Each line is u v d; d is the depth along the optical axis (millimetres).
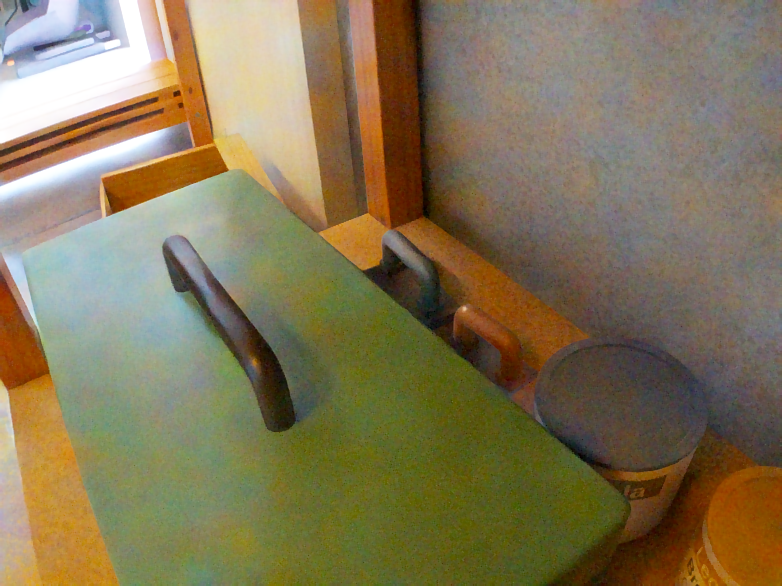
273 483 268
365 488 264
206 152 1069
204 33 1213
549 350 602
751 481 368
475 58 619
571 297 635
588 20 475
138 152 1524
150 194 1064
